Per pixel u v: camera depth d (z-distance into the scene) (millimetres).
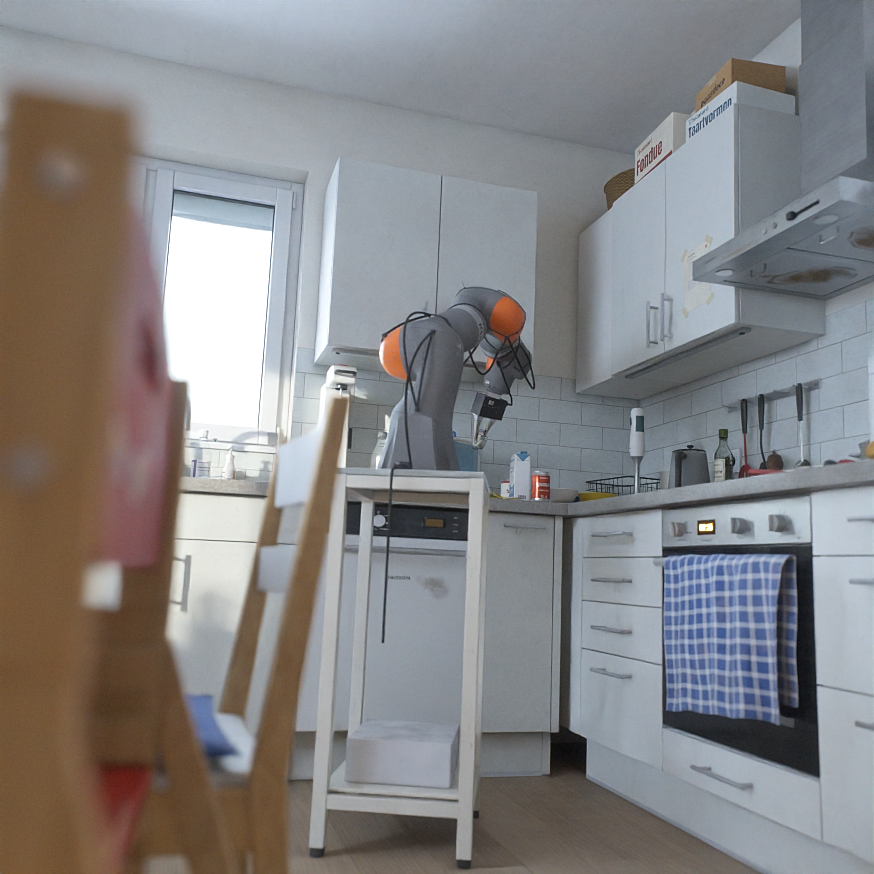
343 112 3553
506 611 2847
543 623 2878
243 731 1064
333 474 903
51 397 253
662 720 2348
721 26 3021
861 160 2256
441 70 3345
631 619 2545
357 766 2063
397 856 1998
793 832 1926
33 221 259
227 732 1053
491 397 3055
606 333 3450
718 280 2562
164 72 3360
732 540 2114
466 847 1937
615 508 2598
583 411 3680
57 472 251
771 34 3055
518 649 2840
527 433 3591
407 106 3611
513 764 2849
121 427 381
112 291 262
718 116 2785
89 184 265
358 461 3365
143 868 620
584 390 3622
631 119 3639
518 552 2888
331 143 3519
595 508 2724
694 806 2283
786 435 2824
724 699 1965
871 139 2286
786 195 2720
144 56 3346
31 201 260
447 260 3234
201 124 3373
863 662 1689
